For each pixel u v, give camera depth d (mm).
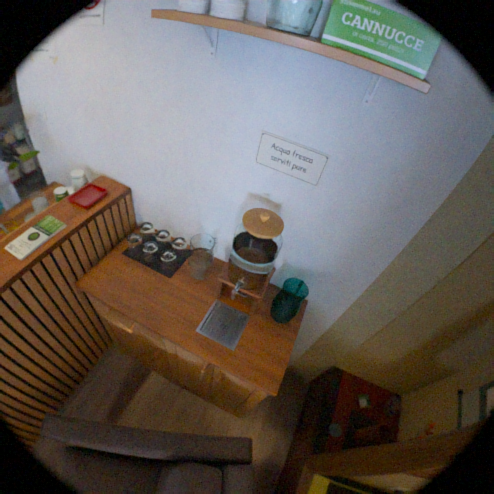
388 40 405
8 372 881
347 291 1039
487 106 472
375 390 1381
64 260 968
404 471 588
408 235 773
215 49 642
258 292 973
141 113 879
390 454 646
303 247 983
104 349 1553
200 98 760
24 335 900
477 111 492
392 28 387
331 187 781
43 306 965
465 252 722
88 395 1485
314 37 527
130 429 858
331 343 1330
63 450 895
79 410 1417
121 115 919
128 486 874
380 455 683
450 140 562
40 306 935
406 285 897
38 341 986
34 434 1137
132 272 1106
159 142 934
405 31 381
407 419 1227
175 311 1023
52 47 813
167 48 690
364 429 1148
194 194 1036
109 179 1179
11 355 862
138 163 1049
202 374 989
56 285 994
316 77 602
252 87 680
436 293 846
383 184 708
